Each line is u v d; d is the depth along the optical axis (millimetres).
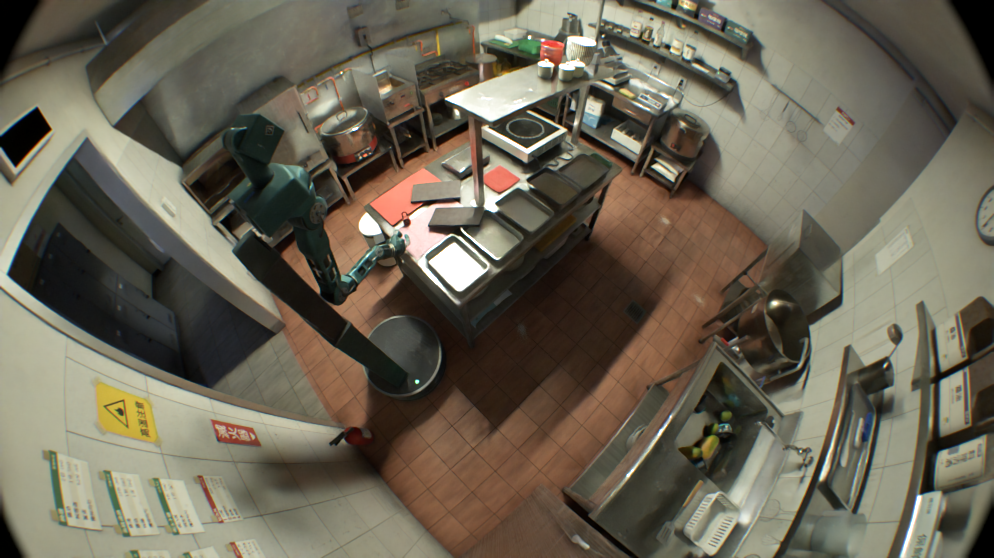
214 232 1671
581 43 1251
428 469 1710
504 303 2052
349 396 1915
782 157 1855
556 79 1229
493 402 1915
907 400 315
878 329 624
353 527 965
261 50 1472
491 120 1036
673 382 1935
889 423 362
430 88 2433
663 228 2581
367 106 2504
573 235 2270
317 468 1117
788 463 797
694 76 2070
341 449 1508
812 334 1188
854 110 964
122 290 1344
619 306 2220
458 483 1672
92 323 854
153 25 421
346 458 1472
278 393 1895
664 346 2064
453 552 1455
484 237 1489
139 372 454
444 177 1735
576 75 1228
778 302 1338
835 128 1222
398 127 3000
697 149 2290
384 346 1832
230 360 1992
